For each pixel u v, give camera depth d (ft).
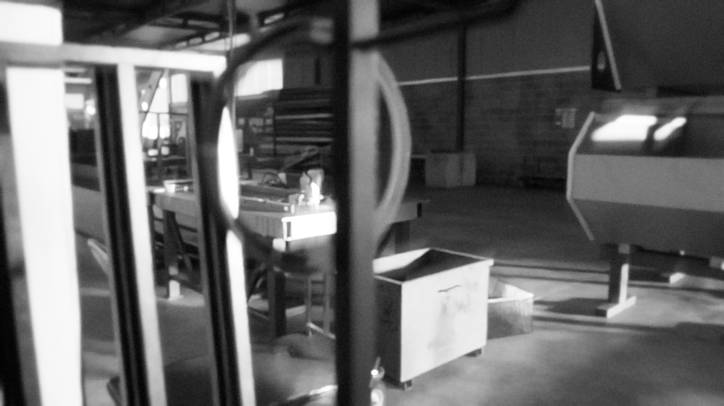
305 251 3.109
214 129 2.618
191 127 5.495
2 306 4.216
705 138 16.463
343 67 2.696
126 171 4.780
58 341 4.975
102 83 4.865
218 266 5.480
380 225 3.394
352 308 2.814
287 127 65.123
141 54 4.843
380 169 53.790
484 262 10.640
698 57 11.553
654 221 11.373
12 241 4.156
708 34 11.104
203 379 7.818
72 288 5.018
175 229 14.358
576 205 12.392
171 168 22.359
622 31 12.206
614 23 12.193
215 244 5.474
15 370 4.267
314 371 8.104
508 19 2.078
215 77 2.643
